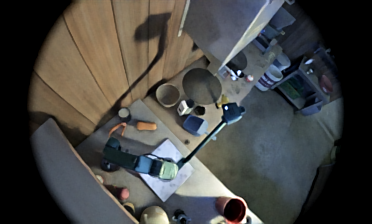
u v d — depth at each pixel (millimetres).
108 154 484
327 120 2916
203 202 884
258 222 913
